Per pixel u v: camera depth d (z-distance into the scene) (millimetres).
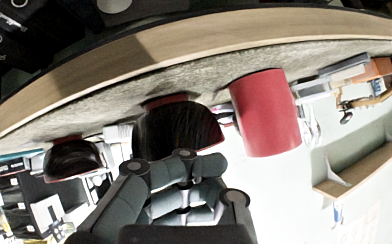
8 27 282
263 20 115
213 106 448
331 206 711
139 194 61
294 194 714
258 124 190
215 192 91
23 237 298
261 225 712
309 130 338
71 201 482
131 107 202
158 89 162
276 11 115
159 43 114
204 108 193
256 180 717
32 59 475
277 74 183
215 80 186
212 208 90
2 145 142
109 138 254
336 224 587
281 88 182
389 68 210
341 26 115
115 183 62
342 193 533
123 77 118
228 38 114
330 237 706
